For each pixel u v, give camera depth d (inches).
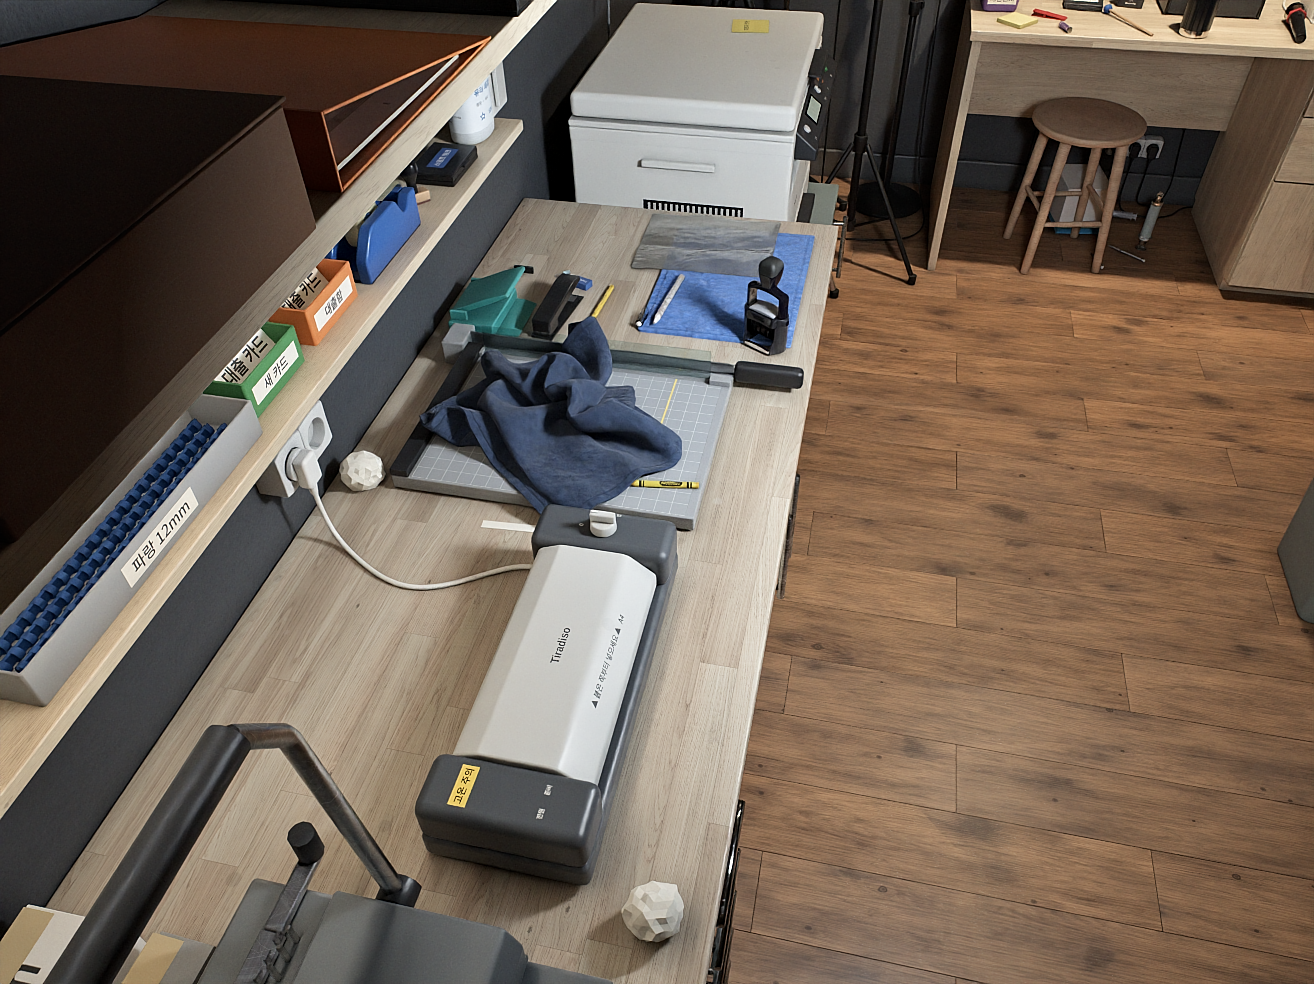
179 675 40.61
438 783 34.07
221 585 42.62
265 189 20.12
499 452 50.06
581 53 82.31
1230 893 65.04
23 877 33.68
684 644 42.65
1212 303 115.97
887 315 115.44
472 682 41.41
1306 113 100.81
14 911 33.50
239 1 34.22
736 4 128.91
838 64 131.25
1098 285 119.29
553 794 33.68
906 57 122.07
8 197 17.22
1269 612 82.14
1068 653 79.48
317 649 42.84
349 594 45.11
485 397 50.39
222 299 19.24
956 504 92.21
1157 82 120.81
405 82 27.82
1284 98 106.35
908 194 135.62
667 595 43.10
